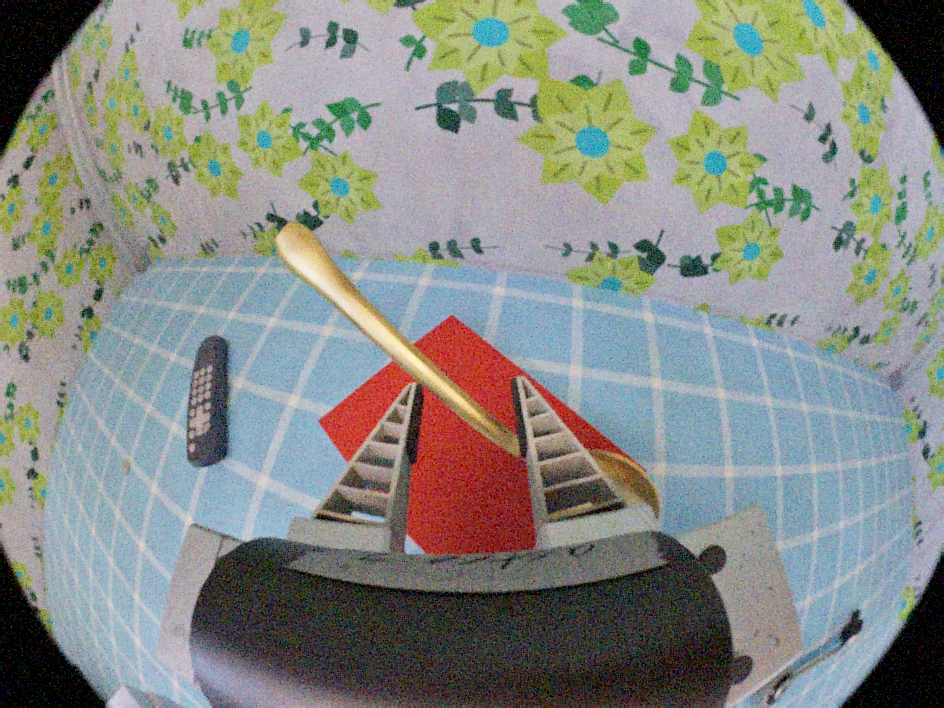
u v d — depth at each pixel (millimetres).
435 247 336
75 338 272
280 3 105
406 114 213
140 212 323
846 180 104
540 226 287
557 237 293
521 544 186
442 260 350
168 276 403
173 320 336
